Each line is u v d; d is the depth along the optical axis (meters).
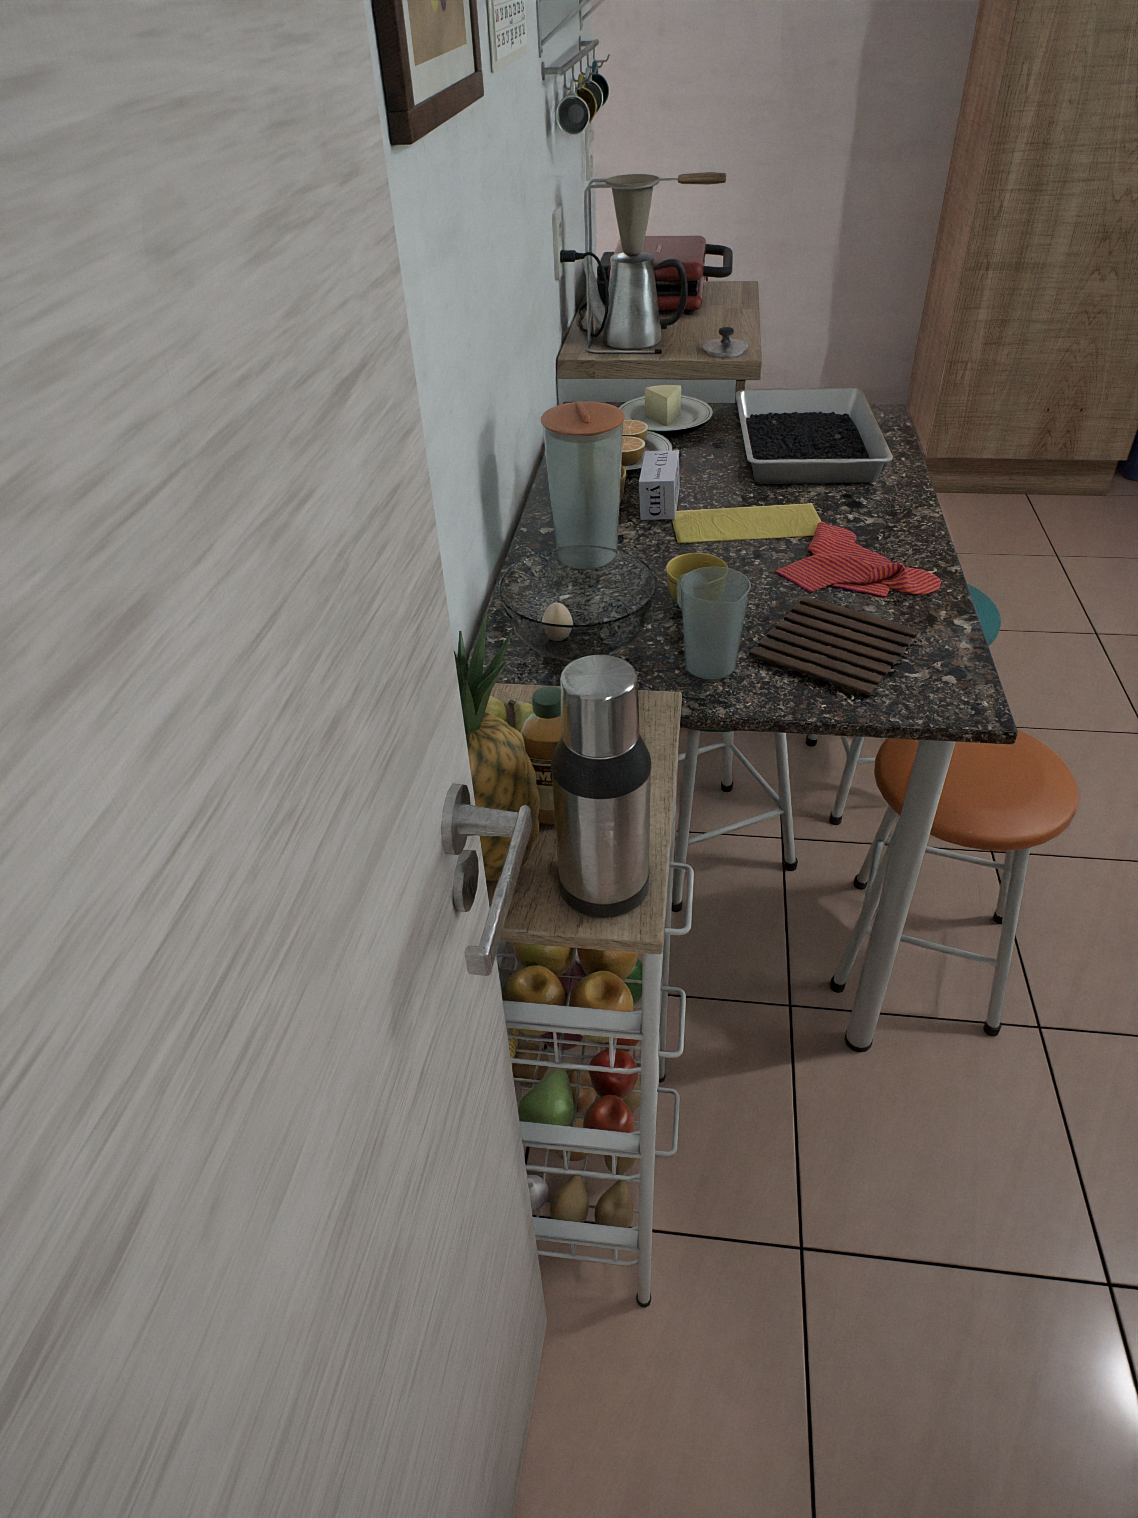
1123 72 2.490
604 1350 1.359
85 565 0.272
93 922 0.289
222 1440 0.399
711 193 3.227
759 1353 1.349
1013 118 2.582
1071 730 2.343
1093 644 2.609
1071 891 1.958
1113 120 2.556
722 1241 1.465
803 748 2.330
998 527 3.124
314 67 0.385
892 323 3.409
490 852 0.881
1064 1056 1.677
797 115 3.058
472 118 1.263
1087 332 2.889
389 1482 0.648
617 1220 1.381
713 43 2.970
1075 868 2.004
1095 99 2.533
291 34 0.365
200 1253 0.369
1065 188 2.666
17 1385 0.271
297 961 0.436
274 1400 0.449
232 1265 0.396
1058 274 2.802
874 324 3.419
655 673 1.289
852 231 3.243
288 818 0.415
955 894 1.964
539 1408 1.309
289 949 0.426
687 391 2.023
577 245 2.243
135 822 0.306
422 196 1.072
